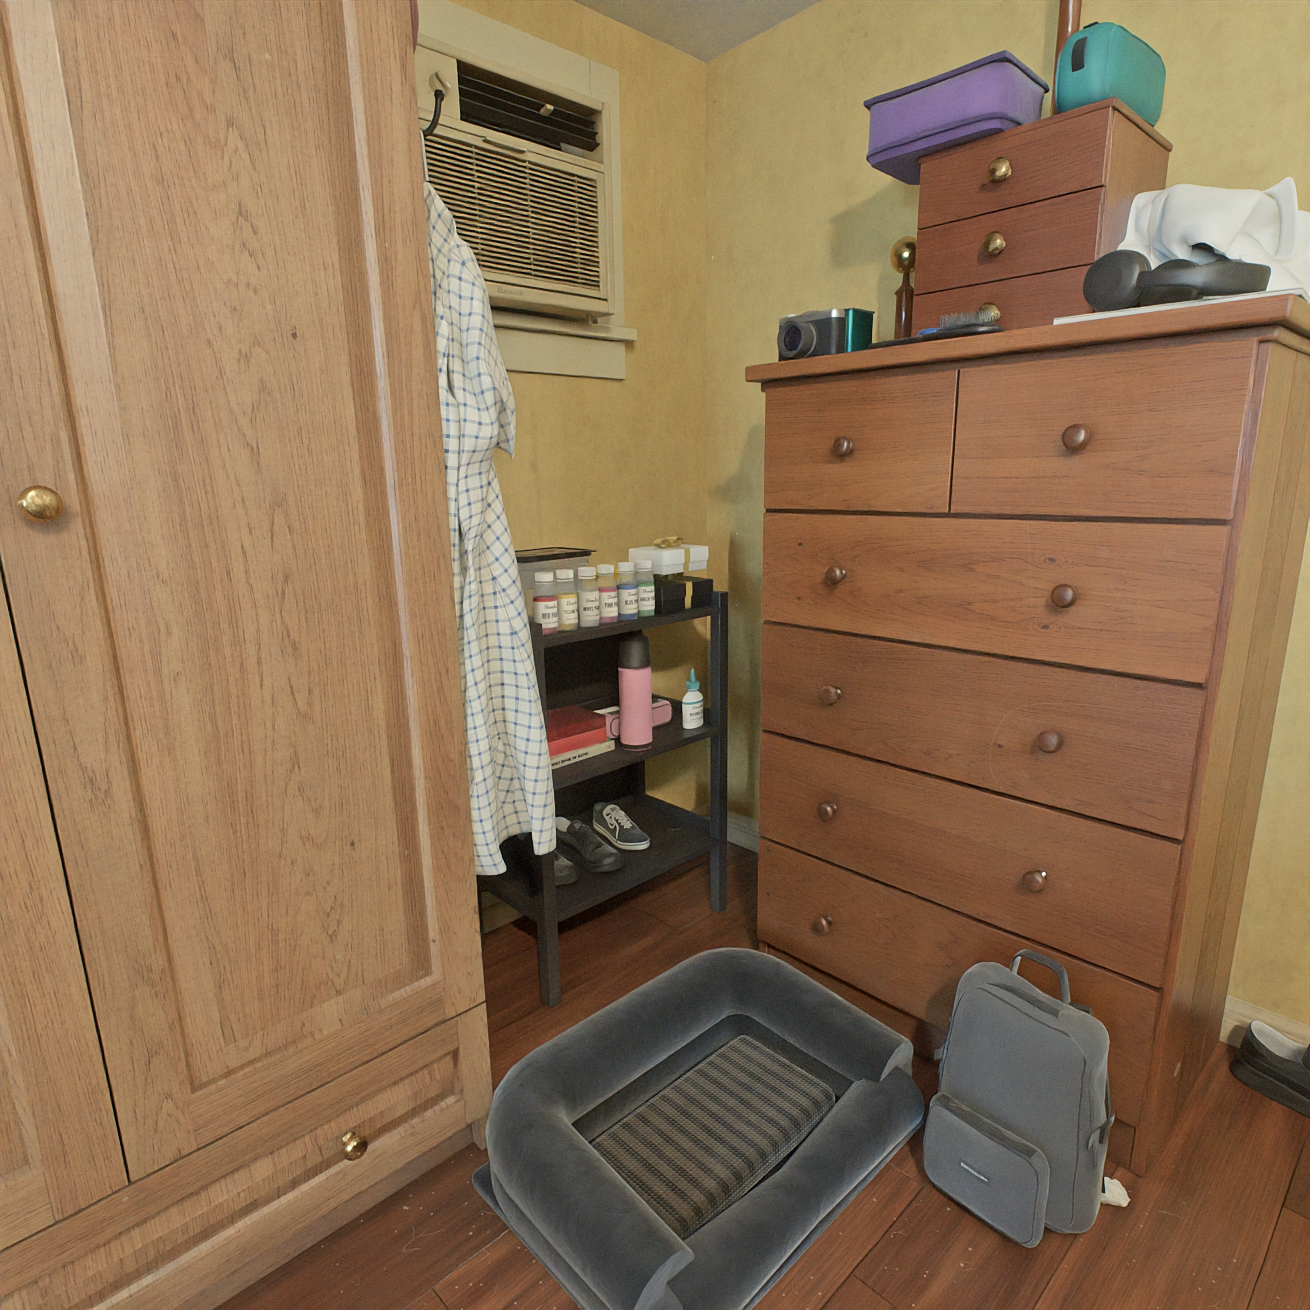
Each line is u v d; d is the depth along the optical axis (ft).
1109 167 3.933
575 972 5.909
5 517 2.522
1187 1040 4.340
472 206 4.970
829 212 6.049
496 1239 3.868
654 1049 4.462
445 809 3.789
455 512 3.576
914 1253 3.755
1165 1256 3.716
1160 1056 3.953
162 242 2.688
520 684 3.940
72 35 2.450
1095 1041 3.551
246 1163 3.406
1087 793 3.916
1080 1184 3.668
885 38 5.525
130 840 2.907
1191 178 4.463
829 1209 3.847
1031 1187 3.582
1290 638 4.508
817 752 5.050
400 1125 3.935
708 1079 4.485
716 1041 4.869
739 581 7.318
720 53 6.463
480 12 5.254
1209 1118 4.489
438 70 4.615
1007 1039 3.781
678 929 6.438
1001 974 3.919
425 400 3.398
